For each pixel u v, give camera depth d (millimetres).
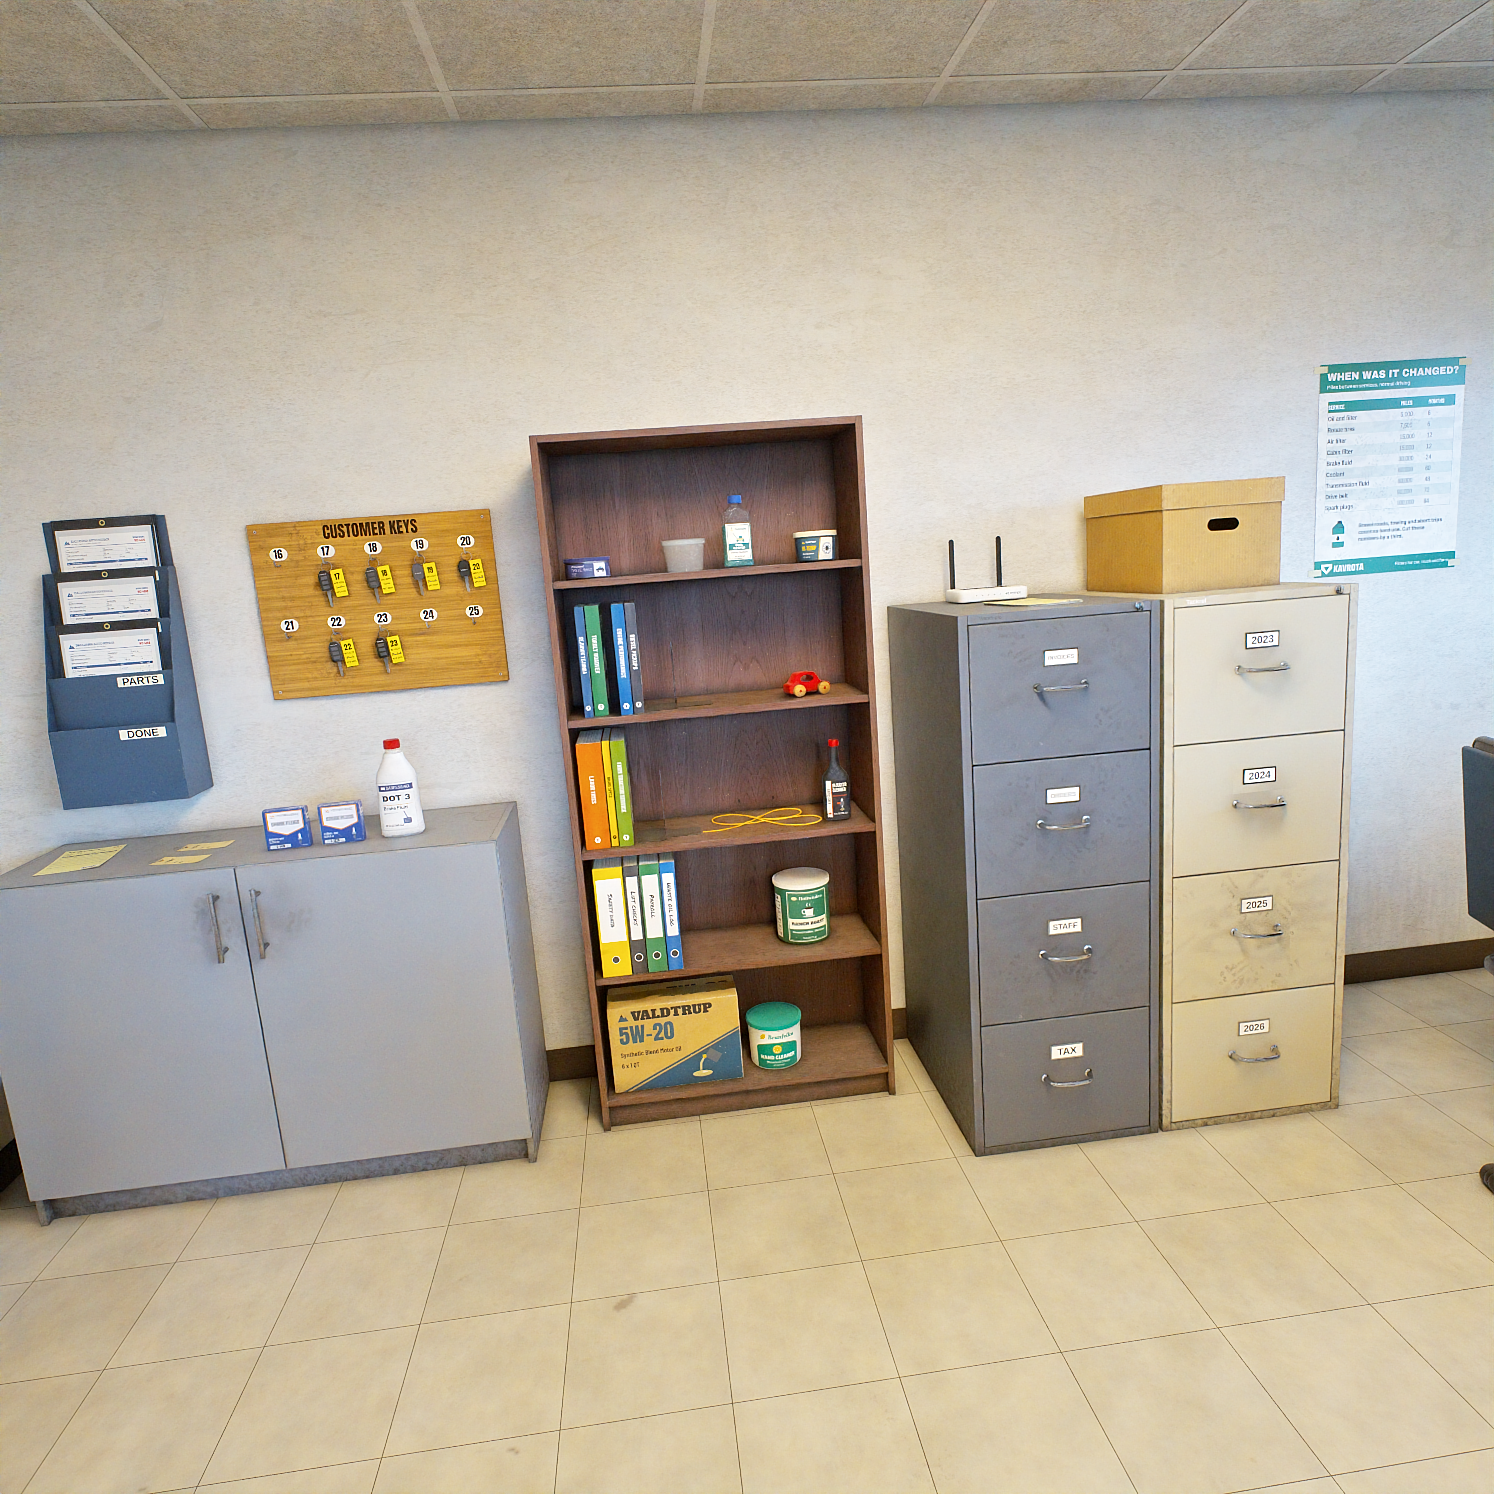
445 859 2329
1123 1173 2293
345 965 2346
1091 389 2728
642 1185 2382
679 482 2627
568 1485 1612
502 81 2265
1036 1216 2169
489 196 2480
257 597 2585
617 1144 2560
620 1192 2361
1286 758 2301
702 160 2519
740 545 2450
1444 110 2701
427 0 1929
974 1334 1858
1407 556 2912
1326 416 2812
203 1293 2123
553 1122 2685
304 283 2468
